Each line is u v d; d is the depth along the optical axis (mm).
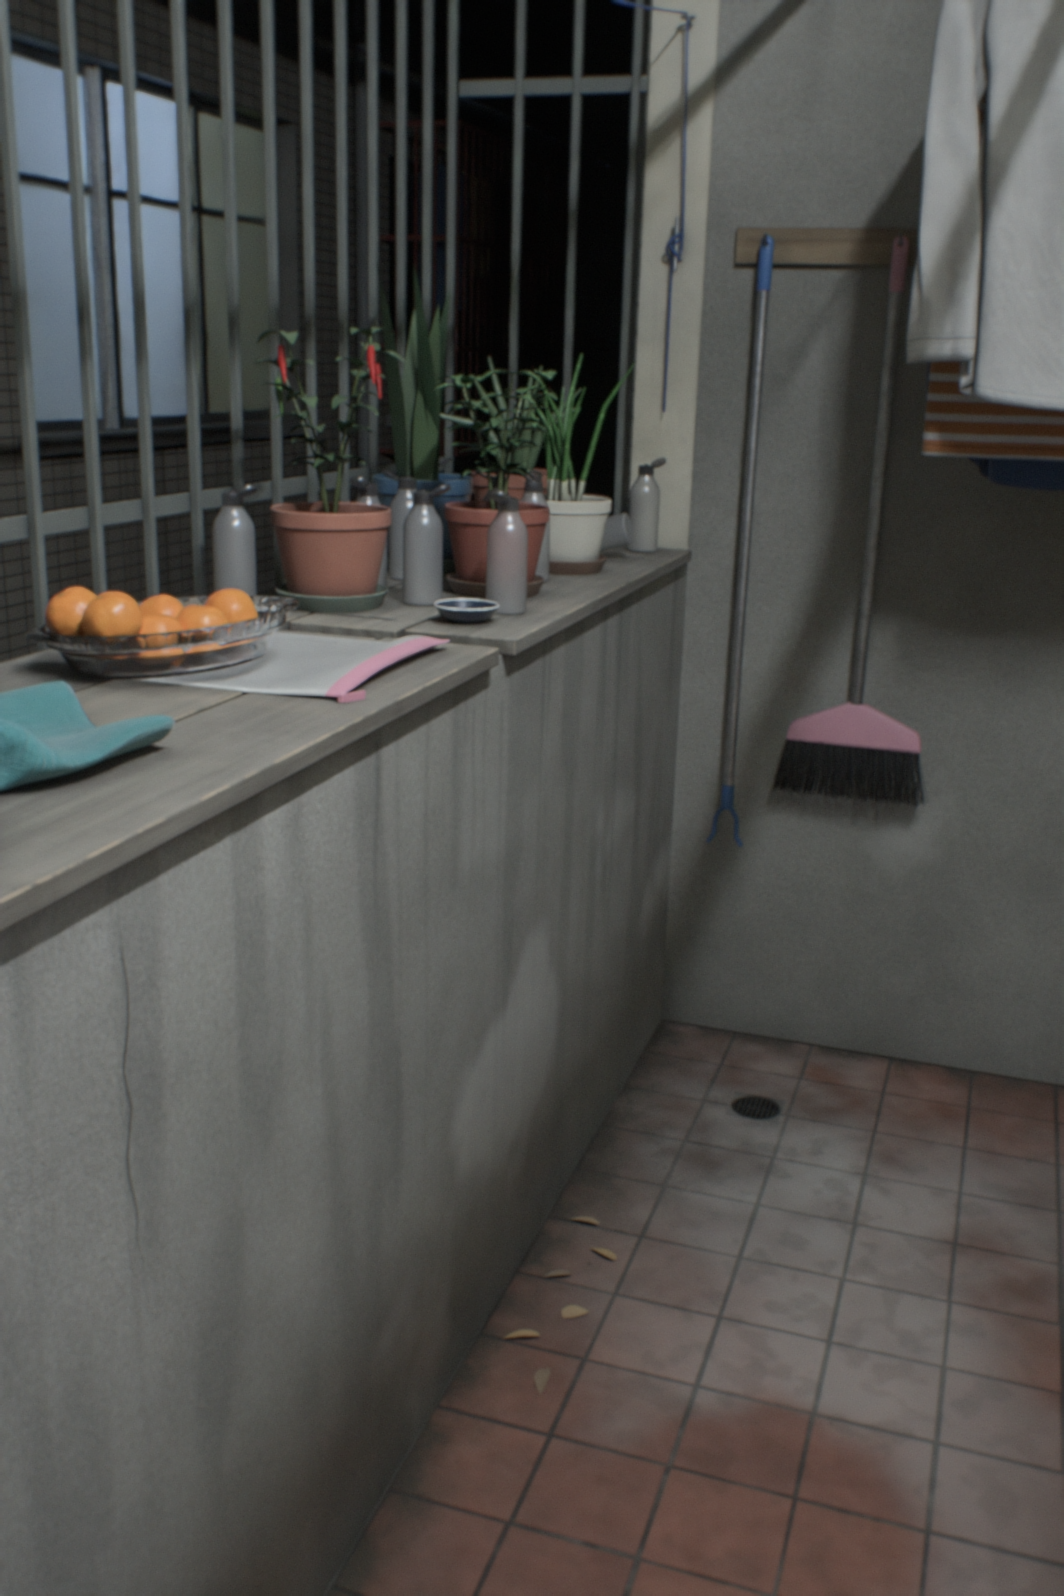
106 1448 1126
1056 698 2606
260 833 1248
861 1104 2697
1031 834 2684
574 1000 2328
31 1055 976
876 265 2507
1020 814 2680
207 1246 1245
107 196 5305
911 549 2615
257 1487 1399
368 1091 1548
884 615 2661
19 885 923
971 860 2731
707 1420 1879
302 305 6614
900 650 2669
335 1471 1586
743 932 2913
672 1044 2912
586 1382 1941
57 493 5097
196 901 1159
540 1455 1812
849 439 2597
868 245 2488
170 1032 1144
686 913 2941
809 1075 2801
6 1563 1017
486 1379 1942
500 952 1929
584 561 2316
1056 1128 2636
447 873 1700
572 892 2239
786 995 2921
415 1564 1641
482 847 1809
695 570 2747
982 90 1927
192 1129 1196
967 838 2723
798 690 2747
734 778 2833
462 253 7382
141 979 1095
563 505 2280
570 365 2706
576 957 2308
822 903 2845
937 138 1932
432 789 1623
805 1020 2922
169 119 5636
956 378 2141
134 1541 1185
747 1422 1877
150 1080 1124
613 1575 1634
